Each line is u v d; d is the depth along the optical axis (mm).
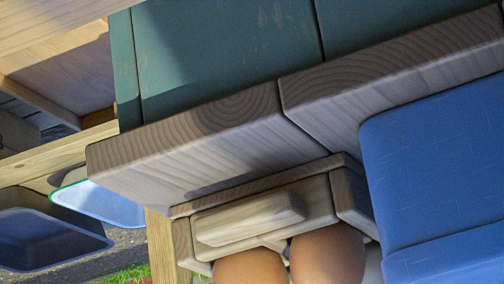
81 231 2043
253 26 547
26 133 2314
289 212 541
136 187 567
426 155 503
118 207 2065
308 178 567
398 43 494
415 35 491
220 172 565
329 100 503
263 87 518
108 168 544
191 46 560
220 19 558
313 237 566
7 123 2258
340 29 524
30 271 2223
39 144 2349
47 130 2565
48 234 2192
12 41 406
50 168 1882
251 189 580
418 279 486
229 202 587
